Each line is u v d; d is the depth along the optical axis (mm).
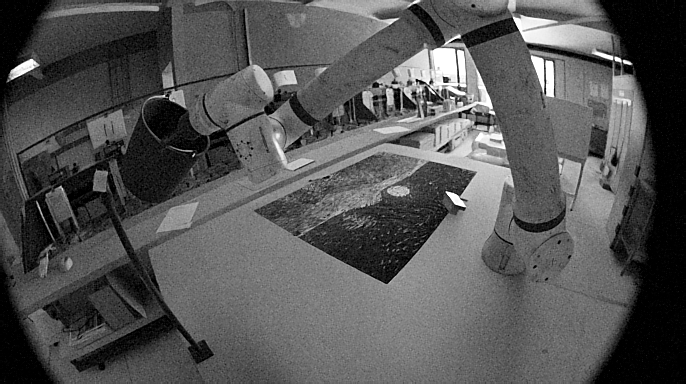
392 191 1252
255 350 518
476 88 6220
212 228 1094
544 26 2414
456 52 6248
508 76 303
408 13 423
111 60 2496
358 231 973
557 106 1742
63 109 2066
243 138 509
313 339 548
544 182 345
